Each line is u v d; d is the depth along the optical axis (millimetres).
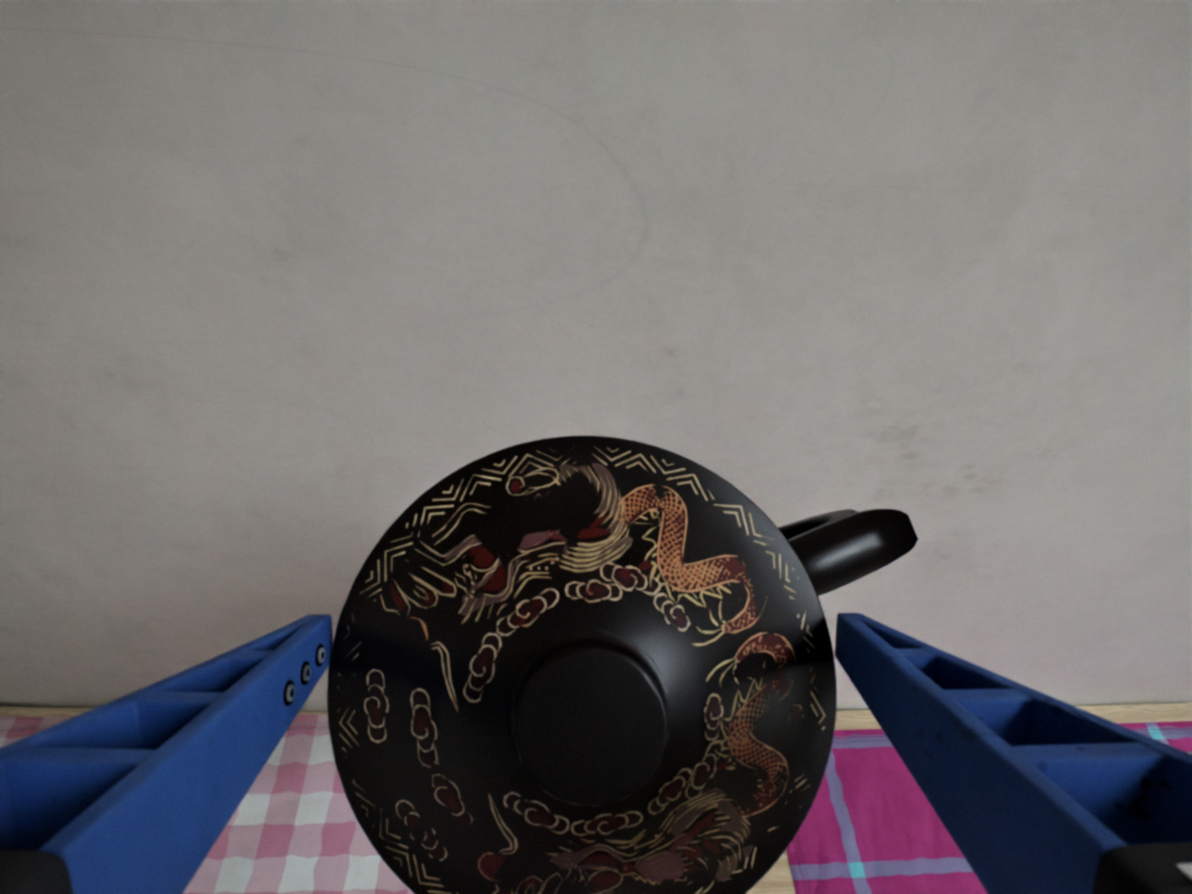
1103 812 76
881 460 306
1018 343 267
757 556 125
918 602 379
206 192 220
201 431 285
